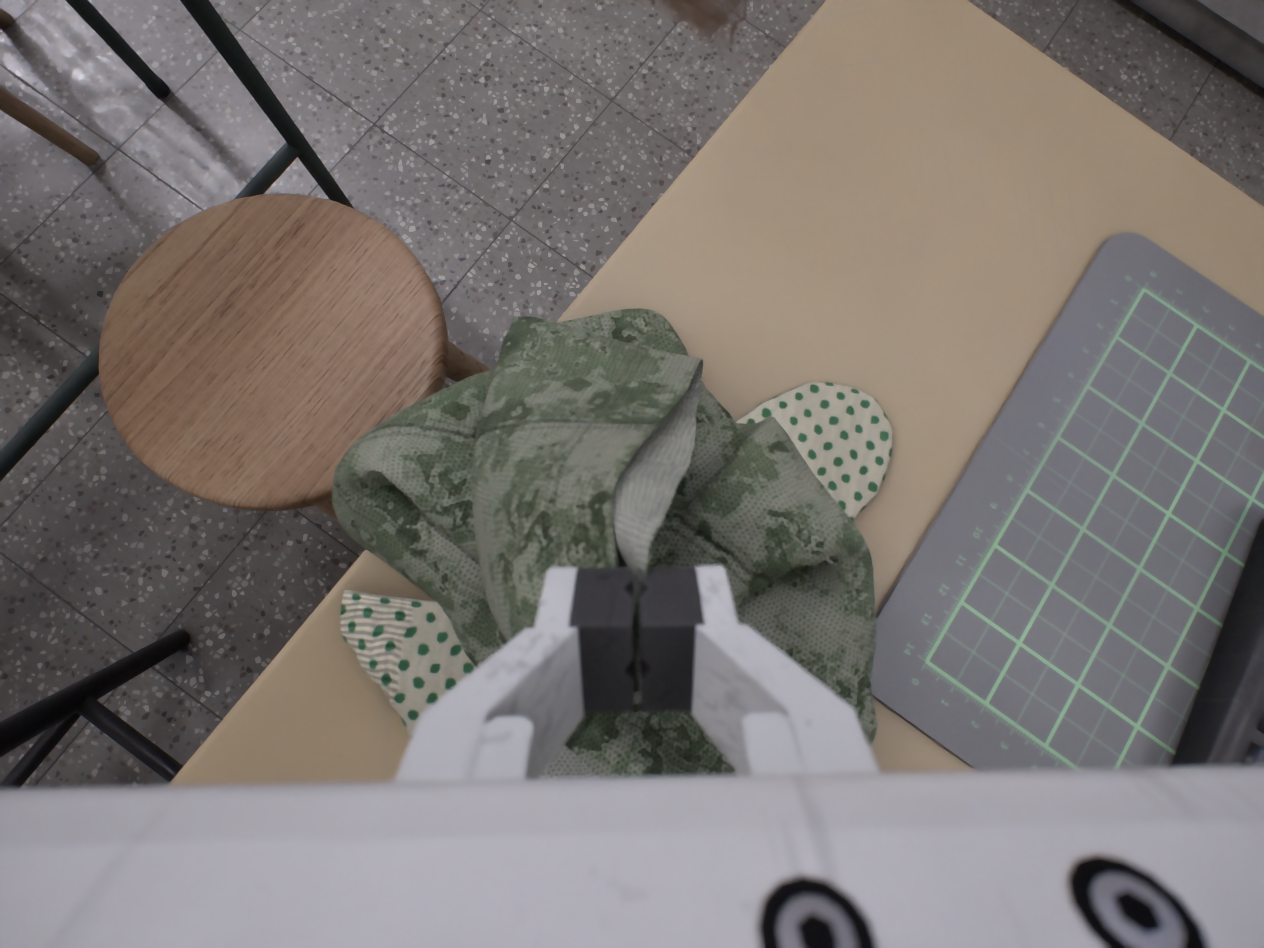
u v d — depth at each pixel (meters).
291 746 0.194
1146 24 1.189
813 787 0.054
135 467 0.923
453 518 0.181
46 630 0.878
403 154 1.035
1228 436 0.232
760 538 0.175
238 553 0.914
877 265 0.236
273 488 0.497
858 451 0.221
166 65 1.030
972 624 0.214
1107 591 0.219
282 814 0.051
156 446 0.496
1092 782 0.054
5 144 0.988
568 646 0.084
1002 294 0.238
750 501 0.178
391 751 0.196
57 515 0.904
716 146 0.239
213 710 0.877
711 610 0.089
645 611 0.089
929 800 0.052
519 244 1.024
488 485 0.158
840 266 0.235
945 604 0.214
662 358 0.196
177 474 0.494
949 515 0.220
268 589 0.908
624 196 1.052
